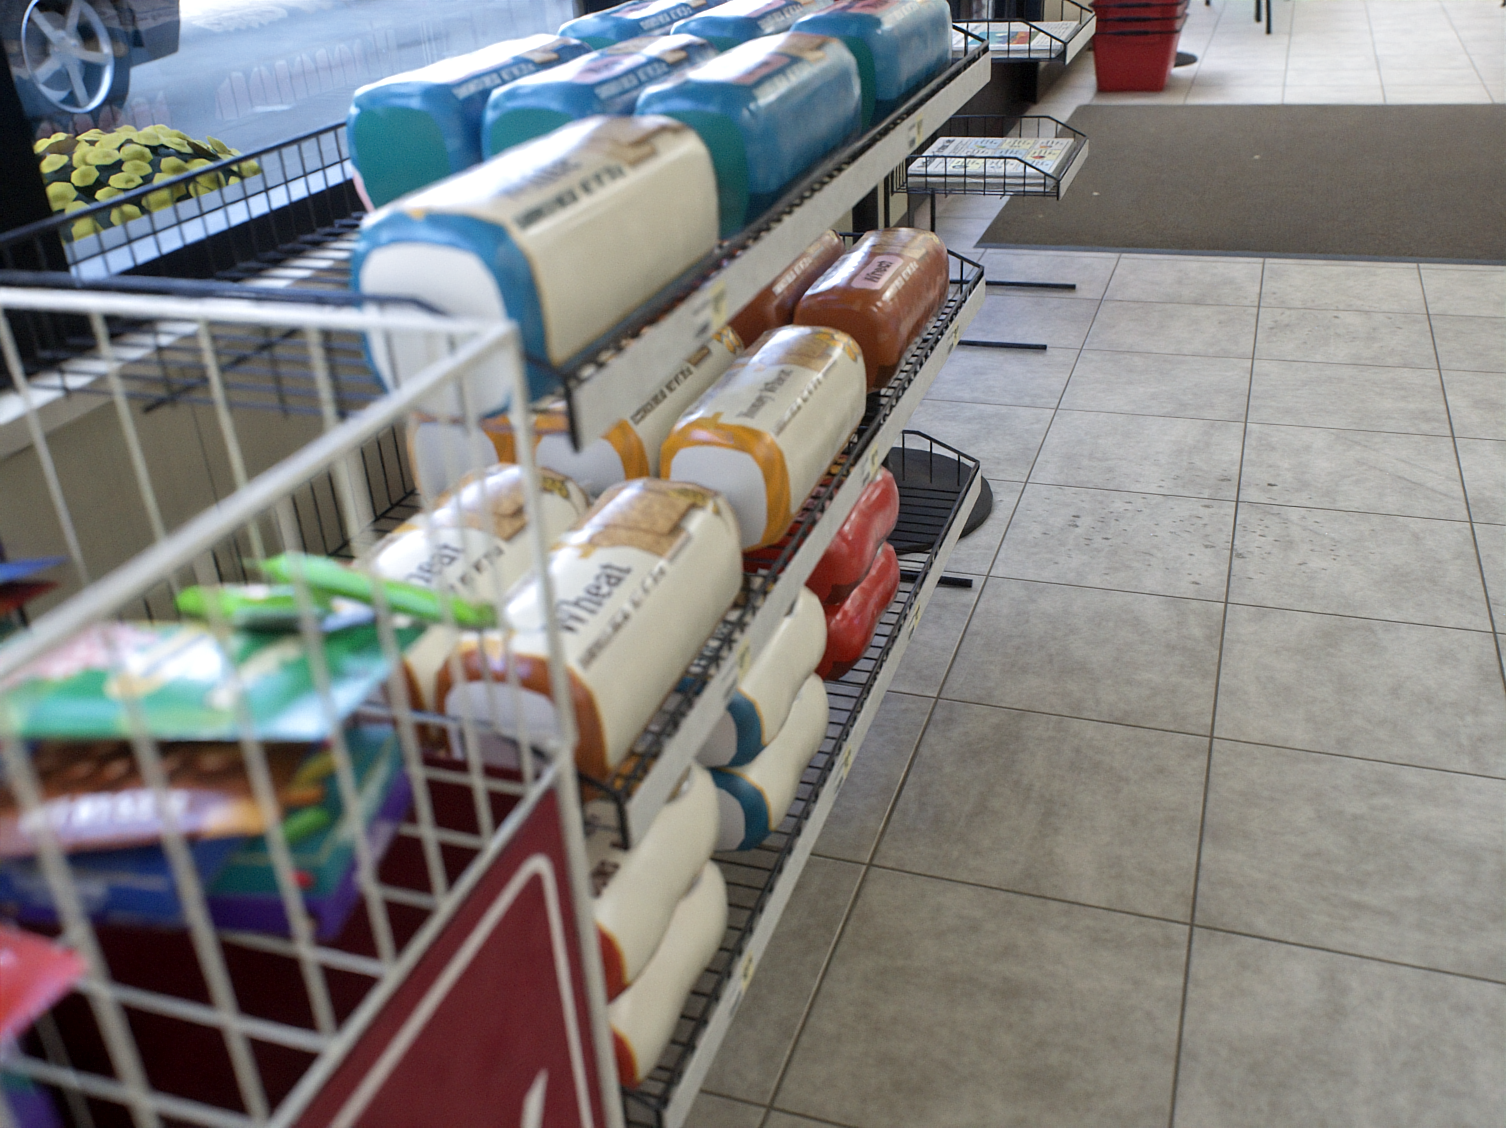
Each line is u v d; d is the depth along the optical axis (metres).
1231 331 2.790
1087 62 5.696
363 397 0.791
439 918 0.587
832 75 1.128
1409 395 2.450
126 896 0.526
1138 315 2.908
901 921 1.363
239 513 0.439
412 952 0.570
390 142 1.086
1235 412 2.428
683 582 0.936
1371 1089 1.160
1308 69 5.261
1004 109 4.766
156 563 0.408
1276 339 2.735
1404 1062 1.183
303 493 1.303
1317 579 1.904
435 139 1.071
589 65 1.095
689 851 1.003
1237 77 5.206
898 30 1.312
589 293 0.754
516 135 1.048
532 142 0.860
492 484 1.039
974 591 1.926
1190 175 3.905
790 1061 1.218
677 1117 0.965
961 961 1.311
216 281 1.037
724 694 0.960
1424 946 1.298
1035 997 1.267
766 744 1.162
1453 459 2.212
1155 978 1.280
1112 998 1.261
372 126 1.084
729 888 1.418
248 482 1.229
